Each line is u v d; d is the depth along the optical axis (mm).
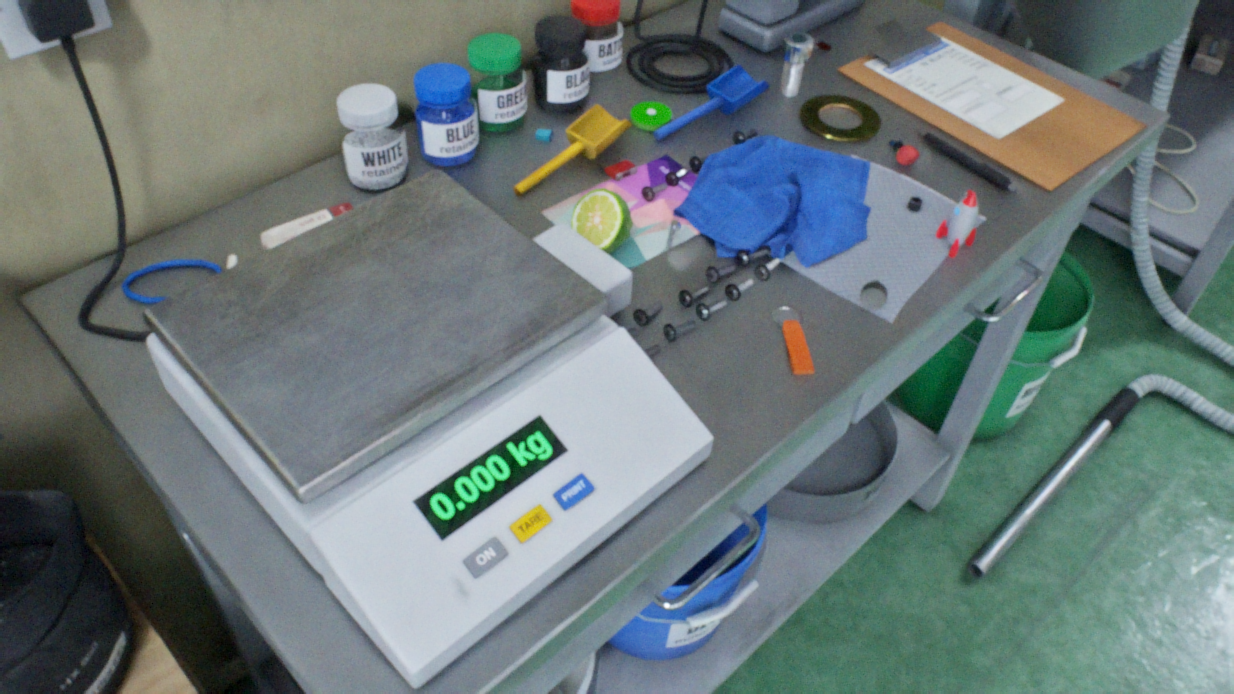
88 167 908
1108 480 1914
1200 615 1711
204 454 787
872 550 1778
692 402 850
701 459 792
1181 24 1382
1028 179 1106
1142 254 2132
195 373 712
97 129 843
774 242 985
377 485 687
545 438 739
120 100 895
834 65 1267
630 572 733
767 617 1466
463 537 686
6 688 839
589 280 880
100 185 927
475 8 1137
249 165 1035
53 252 930
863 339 914
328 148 1098
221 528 740
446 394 707
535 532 701
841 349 903
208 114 968
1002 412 1902
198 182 1002
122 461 1133
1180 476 1929
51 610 870
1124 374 2121
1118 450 1969
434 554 674
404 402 699
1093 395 2073
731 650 1426
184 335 736
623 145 1118
